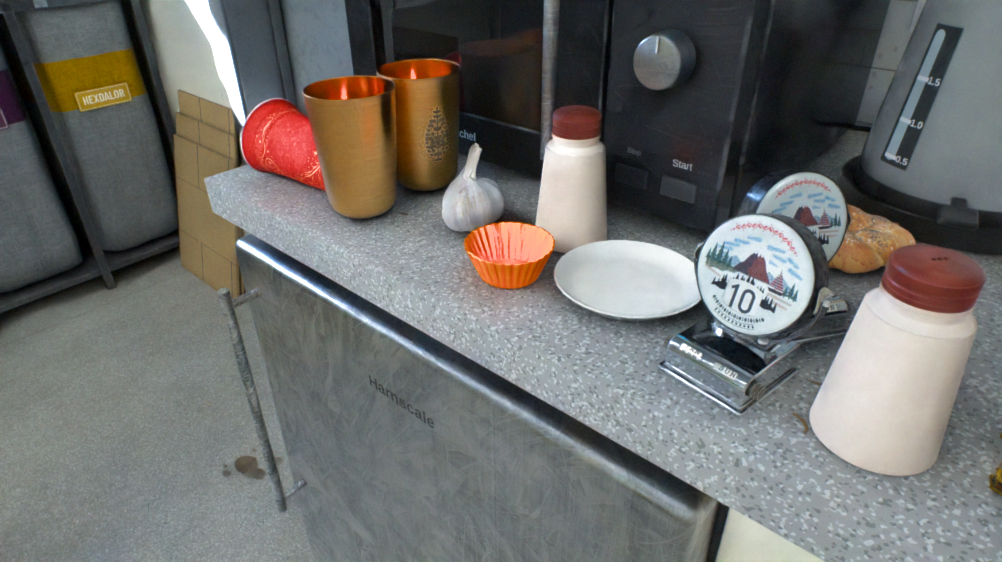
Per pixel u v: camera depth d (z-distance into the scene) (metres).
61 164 1.996
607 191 0.578
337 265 0.563
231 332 0.696
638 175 0.544
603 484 0.432
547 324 0.449
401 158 0.620
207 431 1.645
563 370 0.414
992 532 0.301
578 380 0.408
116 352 1.935
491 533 0.567
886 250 0.483
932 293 0.288
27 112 2.272
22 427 1.672
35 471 1.544
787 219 0.360
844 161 0.690
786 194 0.409
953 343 0.293
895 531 0.302
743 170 0.524
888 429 0.318
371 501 0.730
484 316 0.459
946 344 0.293
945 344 0.293
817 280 0.345
